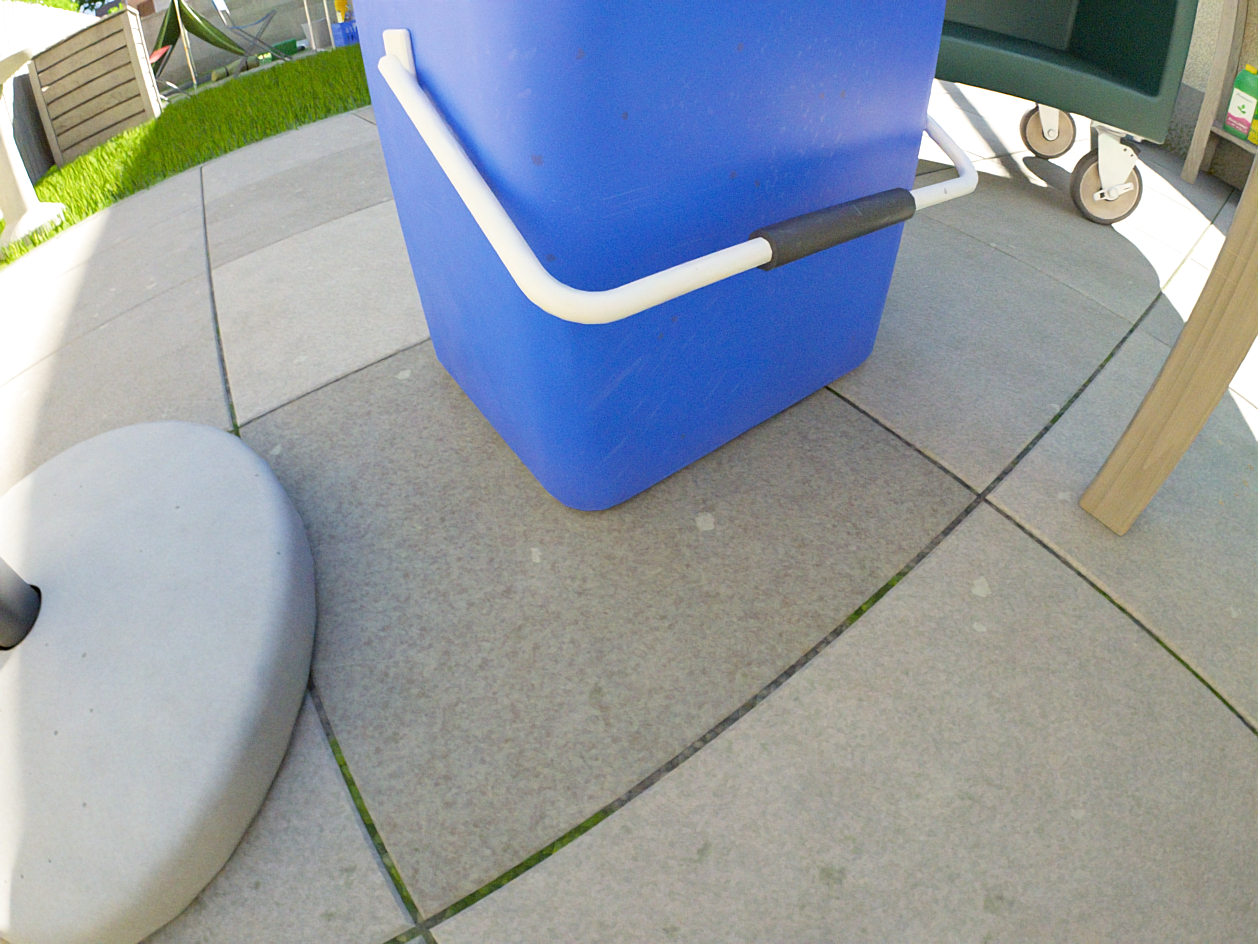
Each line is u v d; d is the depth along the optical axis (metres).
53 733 0.240
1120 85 0.681
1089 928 0.224
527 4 0.203
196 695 0.280
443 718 0.339
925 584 0.397
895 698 0.340
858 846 0.281
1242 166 1.381
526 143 0.249
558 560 0.421
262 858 0.269
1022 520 0.433
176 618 0.310
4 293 0.950
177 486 0.390
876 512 0.444
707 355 0.400
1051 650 0.353
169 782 0.243
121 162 1.578
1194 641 0.340
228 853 0.259
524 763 0.320
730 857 0.282
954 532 0.428
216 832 0.250
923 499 0.452
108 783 0.232
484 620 0.387
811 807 0.298
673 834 0.292
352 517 0.450
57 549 0.330
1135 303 0.694
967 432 0.504
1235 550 0.393
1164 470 0.358
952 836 0.278
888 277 0.494
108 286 0.837
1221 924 0.194
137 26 2.296
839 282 0.447
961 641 0.364
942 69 0.785
